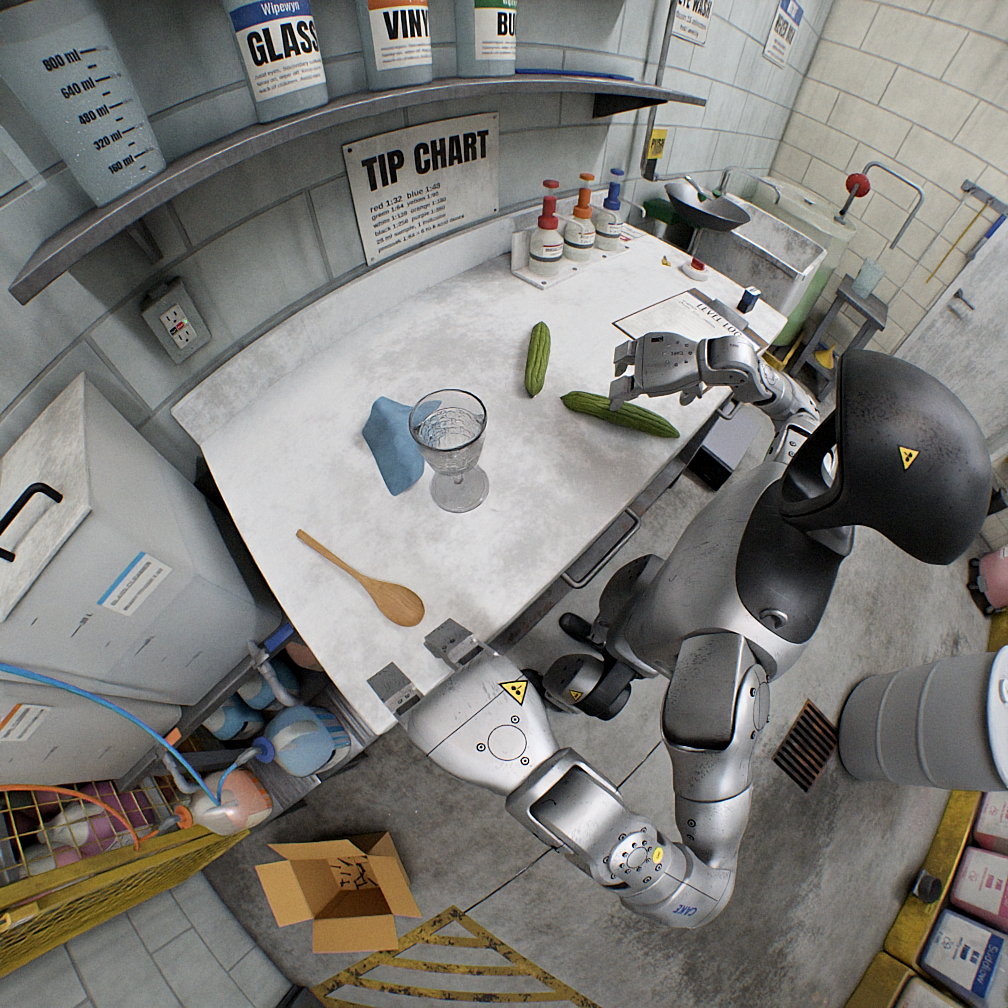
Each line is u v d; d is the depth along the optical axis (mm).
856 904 748
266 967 674
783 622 248
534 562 524
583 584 615
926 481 121
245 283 492
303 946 769
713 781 228
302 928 809
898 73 594
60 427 277
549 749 224
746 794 225
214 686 590
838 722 1148
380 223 590
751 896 861
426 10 211
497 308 743
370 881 939
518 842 1039
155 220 301
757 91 828
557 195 817
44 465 254
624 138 758
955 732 576
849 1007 513
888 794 956
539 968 787
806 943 710
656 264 856
